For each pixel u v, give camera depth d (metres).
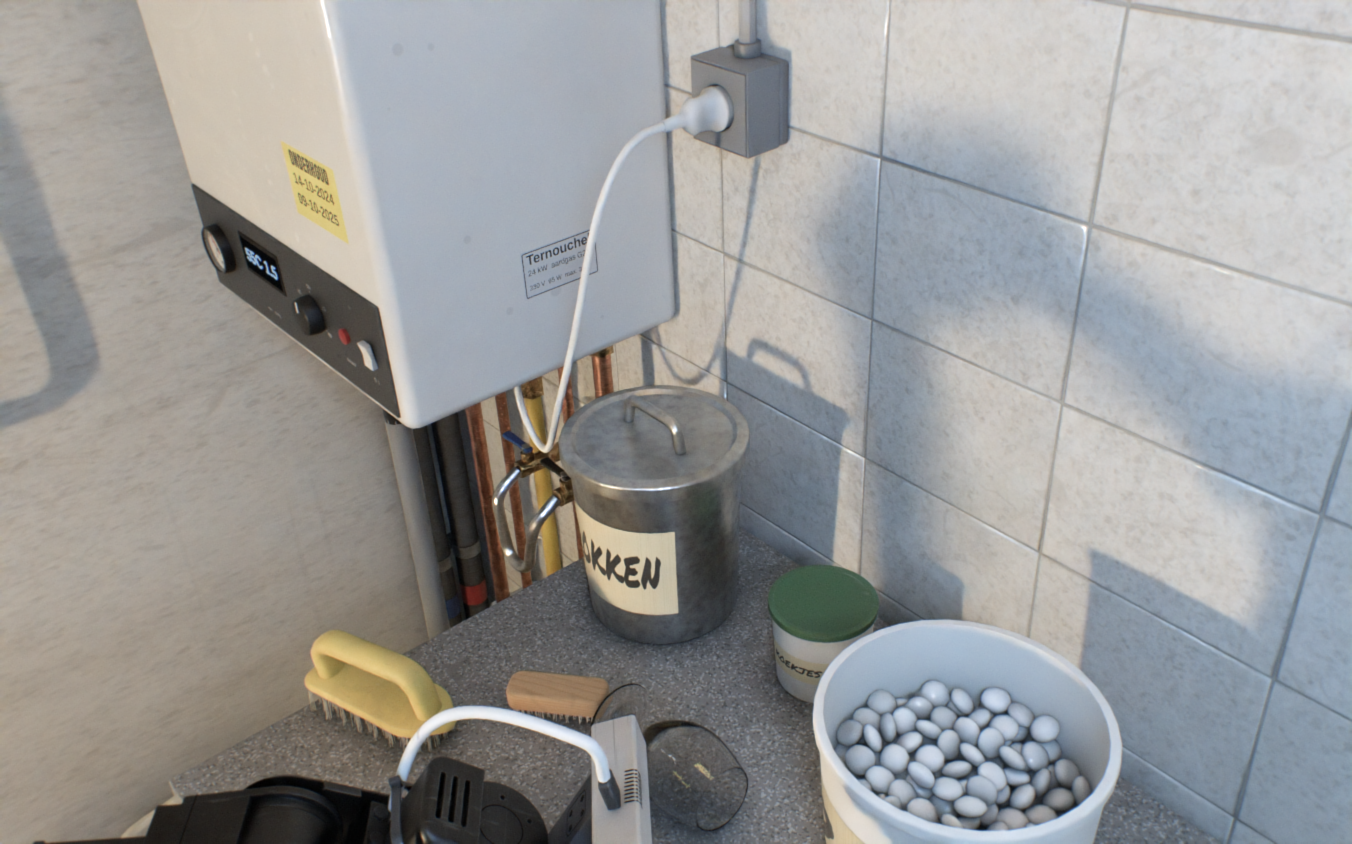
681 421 1.228
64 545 1.664
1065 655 1.127
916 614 1.271
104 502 1.674
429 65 1.069
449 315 1.184
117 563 1.721
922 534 1.212
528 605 1.321
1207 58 0.819
